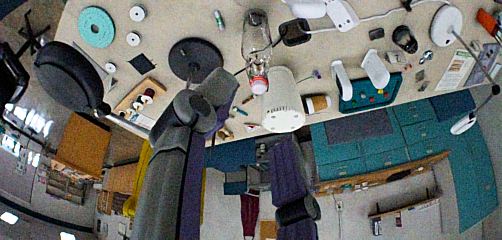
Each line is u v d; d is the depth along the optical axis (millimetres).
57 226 3074
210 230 2549
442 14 178
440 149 1085
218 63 463
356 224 1683
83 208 4704
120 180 3759
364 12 297
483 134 722
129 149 3142
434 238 1000
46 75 96
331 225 1830
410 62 397
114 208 3891
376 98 589
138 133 895
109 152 3398
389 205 1563
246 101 640
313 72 513
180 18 342
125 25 323
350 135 804
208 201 2814
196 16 343
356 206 1782
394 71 452
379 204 1639
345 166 1590
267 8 331
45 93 1261
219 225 2523
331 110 699
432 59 348
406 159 1296
